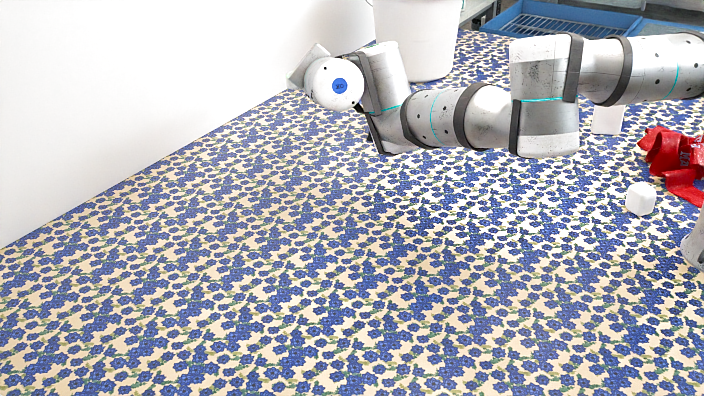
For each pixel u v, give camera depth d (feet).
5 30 4.150
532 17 10.127
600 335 3.741
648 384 3.442
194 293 4.105
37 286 4.189
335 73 4.240
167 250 4.477
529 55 3.389
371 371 3.550
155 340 3.773
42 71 4.430
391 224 4.682
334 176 5.243
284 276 4.225
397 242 4.504
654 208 4.788
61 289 4.160
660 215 4.713
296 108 6.300
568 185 5.068
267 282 4.179
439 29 6.434
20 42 4.251
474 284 4.127
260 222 4.732
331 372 3.549
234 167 5.391
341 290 4.103
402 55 6.574
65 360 3.658
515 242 4.479
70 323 3.902
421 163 5.389
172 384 3.501
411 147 4.435
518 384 3.458
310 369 3.570
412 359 3.616
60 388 3.493
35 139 4.520
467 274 4.209
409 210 4.824
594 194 4.957
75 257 4.431
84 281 4.221
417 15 6.309
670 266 4.238
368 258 4.364
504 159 5.418
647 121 5.938
